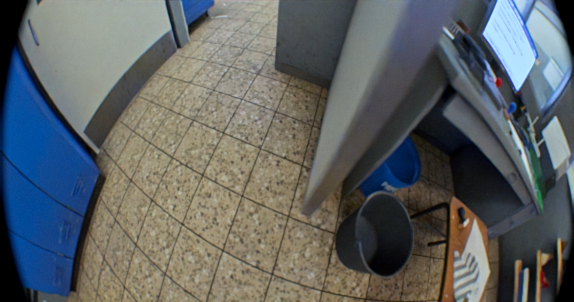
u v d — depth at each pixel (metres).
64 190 0.287
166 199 0.724
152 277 0.535
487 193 0.599
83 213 0.433
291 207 0.810
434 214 0.869
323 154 0.616
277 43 1.062
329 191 0.510
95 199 0.569
